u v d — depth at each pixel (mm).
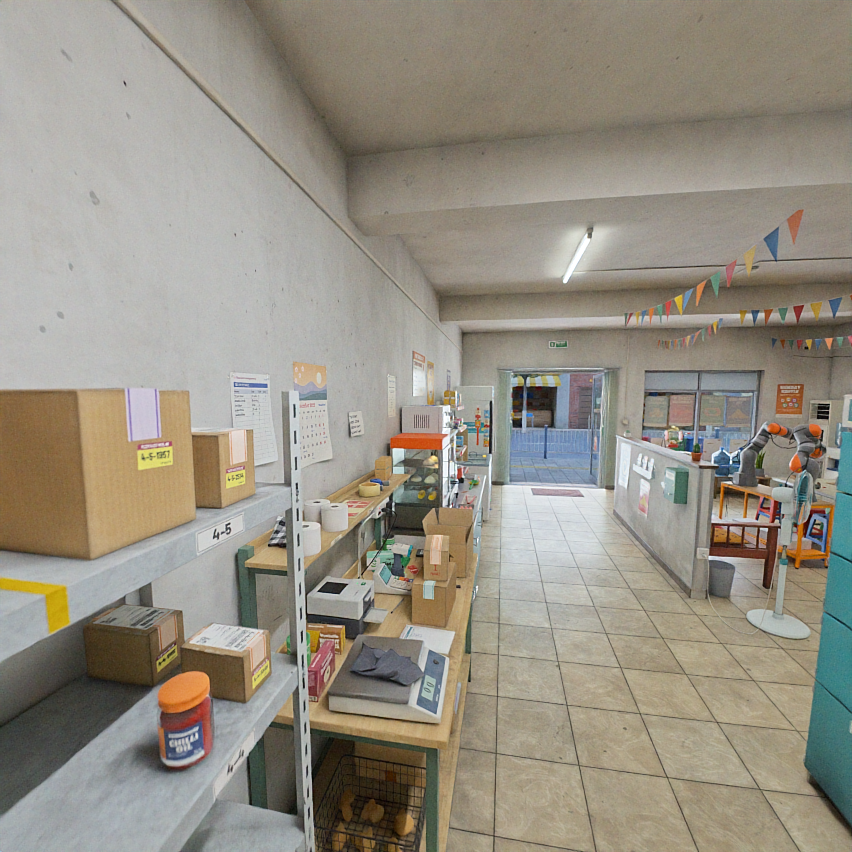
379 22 1290
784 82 1513
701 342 7206
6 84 631
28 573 387
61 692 712
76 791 530
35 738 612
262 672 738
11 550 440
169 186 963
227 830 833
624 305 4662
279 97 1419
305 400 1664
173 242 980
